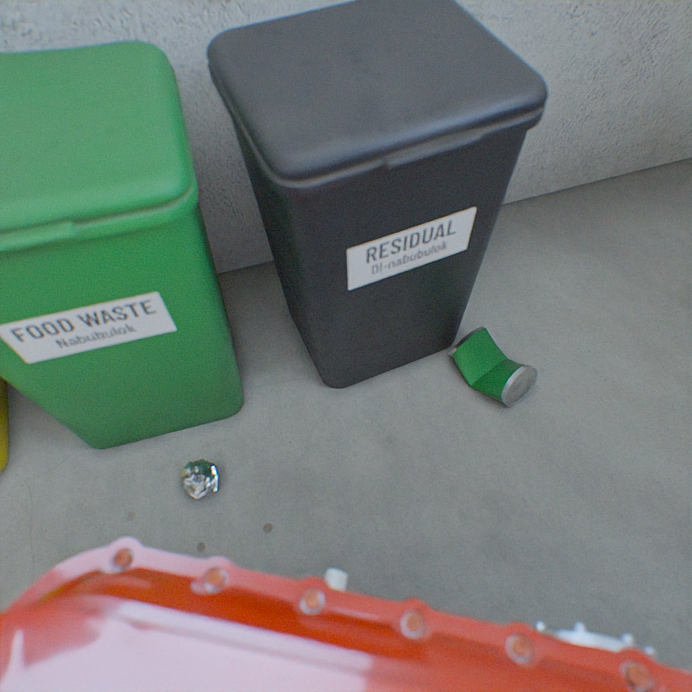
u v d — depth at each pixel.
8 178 0.451
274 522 0.713
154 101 0.509
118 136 0.480
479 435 0.775
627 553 0.683
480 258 0.694
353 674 0.308
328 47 0.555
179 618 0.353
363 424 0.789
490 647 0.377
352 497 0.729
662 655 0.623
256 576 0.415
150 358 0.632
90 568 0.421
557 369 0.833
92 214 0.448
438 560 0.683
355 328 0.701
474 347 0.807
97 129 0.486
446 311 0.762
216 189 0.827
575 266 0.949
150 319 0.577
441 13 0.588
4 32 0.609
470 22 0.576
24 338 0.551
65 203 0.440
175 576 0.409
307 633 0.364
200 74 0.693
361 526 0.708
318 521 0.713
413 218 0.578
